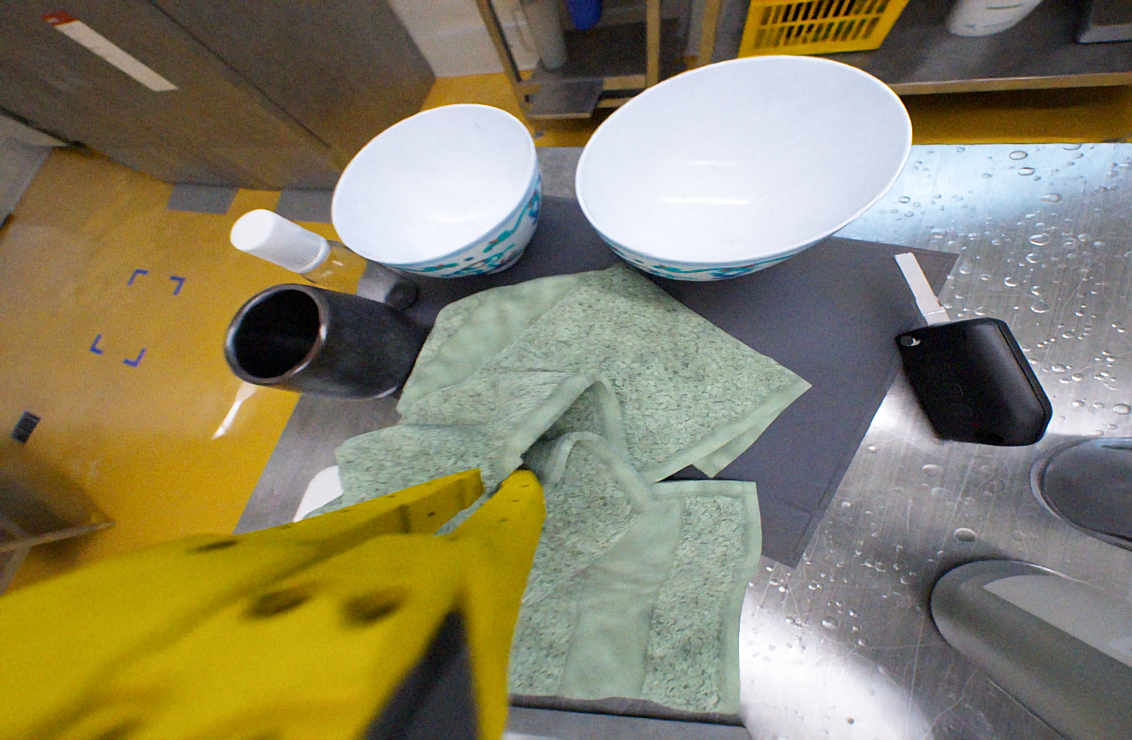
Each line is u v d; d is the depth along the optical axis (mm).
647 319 144
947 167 150
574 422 124
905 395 136
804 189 133
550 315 151
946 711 114
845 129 114
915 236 147
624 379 129
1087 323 126
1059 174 138
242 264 1679
